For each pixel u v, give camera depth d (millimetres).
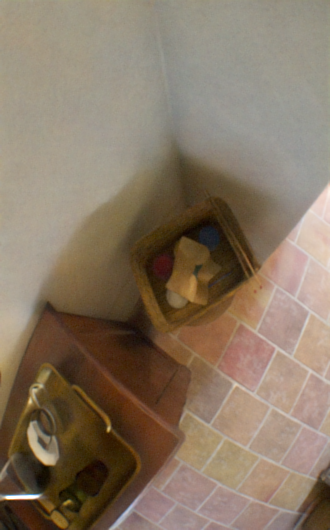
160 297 713
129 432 336
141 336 952
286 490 768
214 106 458
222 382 1014
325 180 403
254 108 392
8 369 376
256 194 634
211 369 1039
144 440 330
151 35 341
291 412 916
